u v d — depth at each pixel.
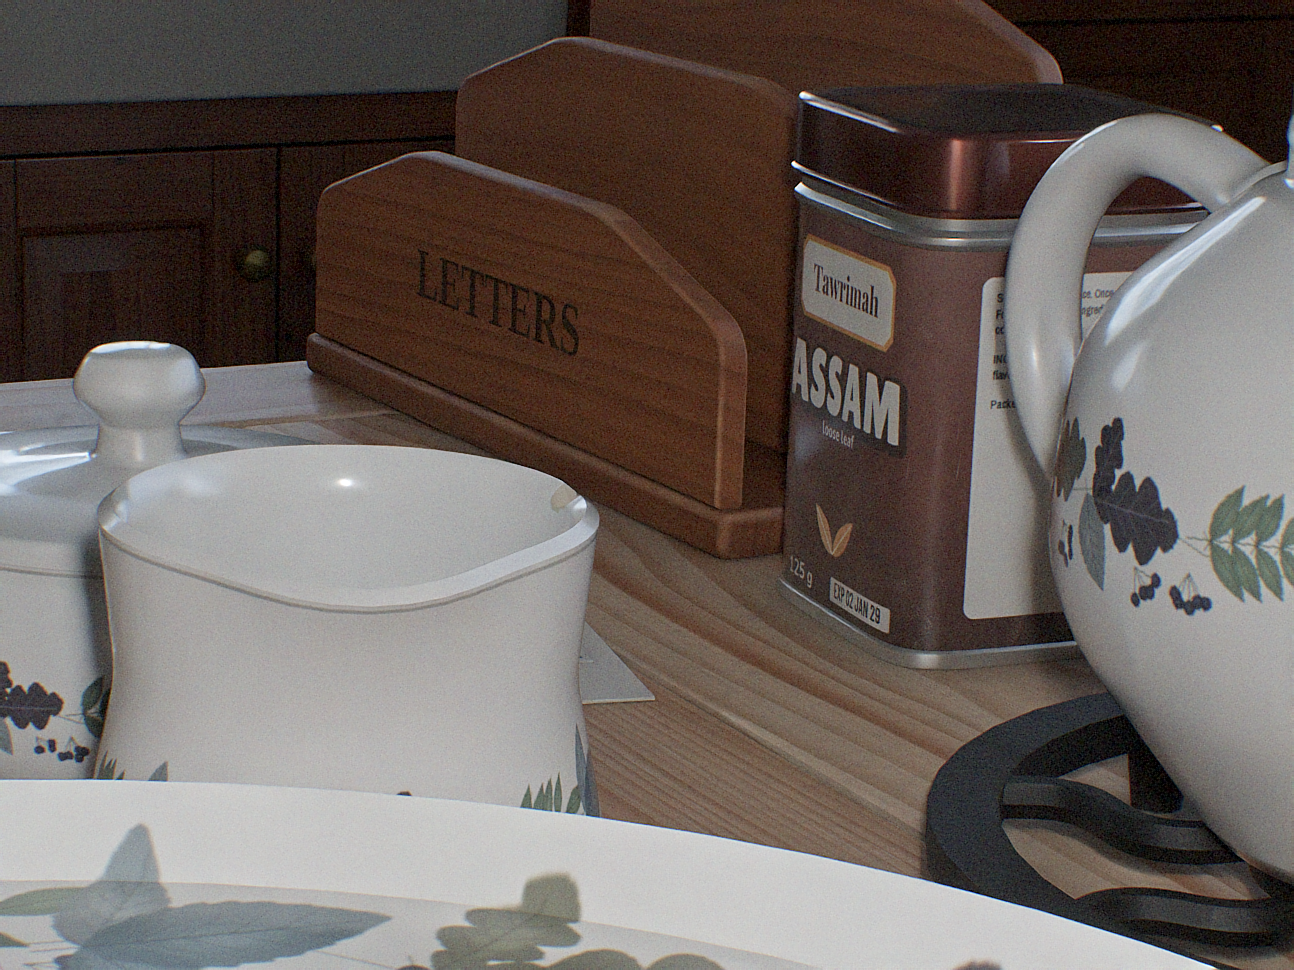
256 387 0.957
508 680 0.439
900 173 0.695
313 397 0.947
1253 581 0.493
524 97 0.944
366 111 3.031
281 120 2.993
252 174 2.992
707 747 0.660
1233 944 0.527
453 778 0.436
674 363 0.802
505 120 0.955
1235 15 3.472
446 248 0.897
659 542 0.808
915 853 0.606
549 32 3.080
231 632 0.427
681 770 0.646
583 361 0.840
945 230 0.692
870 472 0.719
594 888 0.322
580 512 0.457
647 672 0.710
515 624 0.436
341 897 0.325
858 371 0.721
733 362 0.786
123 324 2.970
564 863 0.324
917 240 0.694
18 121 2.878
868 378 0.717
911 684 0.704
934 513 0.707
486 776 0.439
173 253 2.980
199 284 3.004
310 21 2.964
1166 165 0.589
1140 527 0.511
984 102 0.739
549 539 0.470
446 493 0.485
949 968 0.306
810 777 0.645
